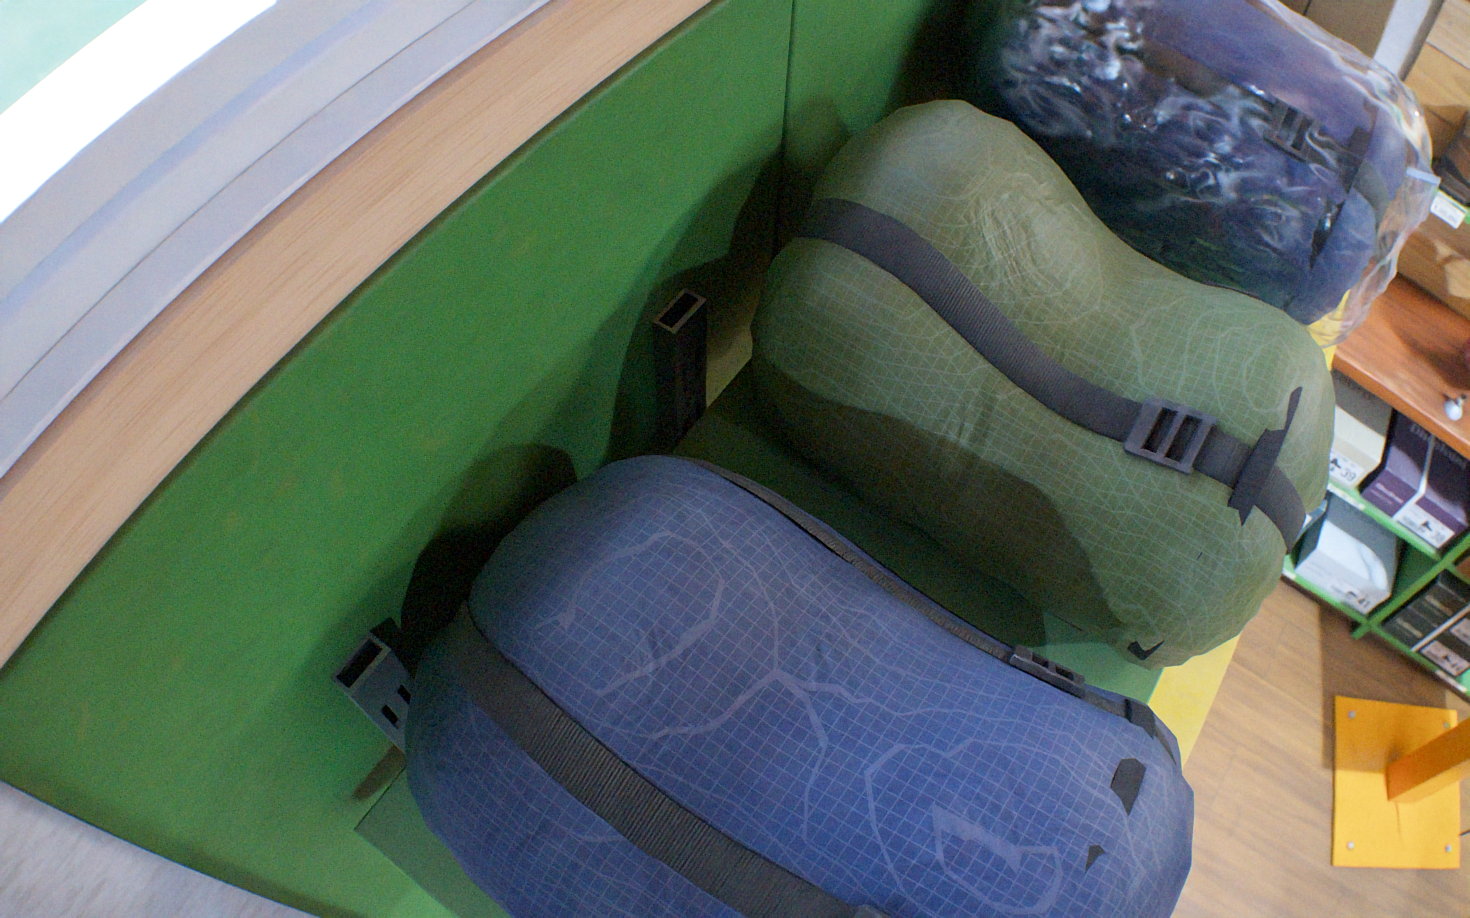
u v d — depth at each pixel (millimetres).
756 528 357
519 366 394
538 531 367
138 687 275
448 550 419
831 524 527
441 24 293
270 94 251
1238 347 400
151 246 240
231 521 284
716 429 556
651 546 342
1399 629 2164
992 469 421
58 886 281
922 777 300
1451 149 1532
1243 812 2060
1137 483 393
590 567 337
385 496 356
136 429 237
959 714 318
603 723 314
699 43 378
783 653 329
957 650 348
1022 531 425
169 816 318
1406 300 1858
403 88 275
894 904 284
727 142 446
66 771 256
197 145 239
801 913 291
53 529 223
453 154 299
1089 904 276
